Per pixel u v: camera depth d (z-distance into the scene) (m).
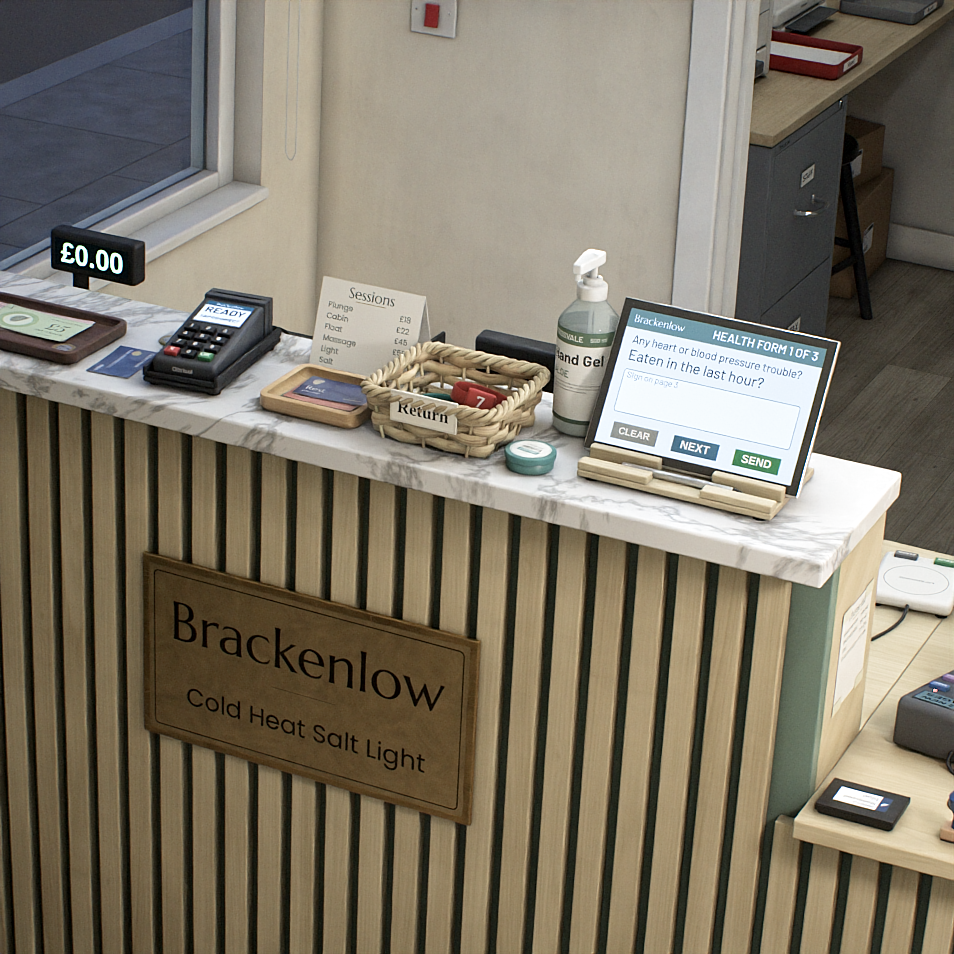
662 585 2.928
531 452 2.934
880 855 2.891
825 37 6.002
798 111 5.453
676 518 2.847
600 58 4.625
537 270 4.824
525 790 3.102
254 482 3.128
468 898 3.193
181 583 3.206
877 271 6.820
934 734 3.037
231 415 3.039
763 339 2.917
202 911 3.387
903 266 6.865
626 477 2.900
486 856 3.160
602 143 4.681
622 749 3.046
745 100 4.590
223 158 4.731
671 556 2.931
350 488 3.060
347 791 3.216
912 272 6.827
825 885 2.971
